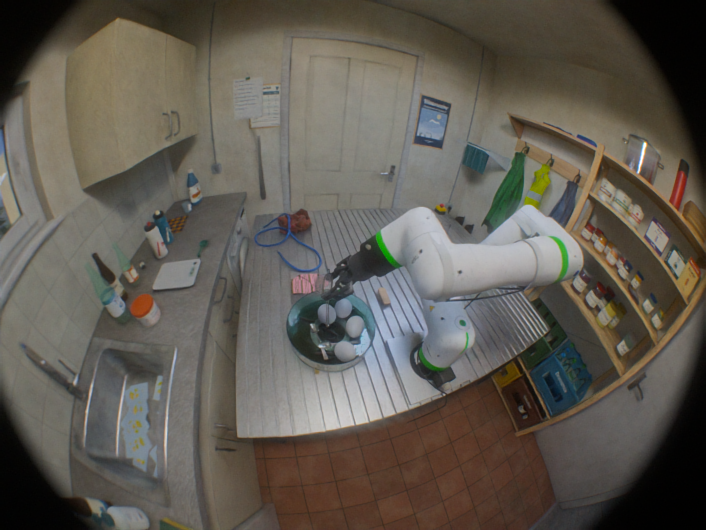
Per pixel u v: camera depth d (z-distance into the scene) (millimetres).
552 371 773
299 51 944
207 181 1374
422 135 1493
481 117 1425
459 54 1026
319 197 1711
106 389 354
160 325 571
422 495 688
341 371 662
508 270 342
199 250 880
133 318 557
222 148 1255
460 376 629
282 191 1594
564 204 843
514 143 1229
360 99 1251
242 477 530
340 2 716
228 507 309
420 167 1692
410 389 602
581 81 413
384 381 648
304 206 1731
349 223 1386
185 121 846
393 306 893
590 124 515
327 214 1459
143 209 912
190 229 1036
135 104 404
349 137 1429
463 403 1185
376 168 1641
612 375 417
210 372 644
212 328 760
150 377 539
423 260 365
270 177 1497
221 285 946
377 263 491
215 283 779
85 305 423
